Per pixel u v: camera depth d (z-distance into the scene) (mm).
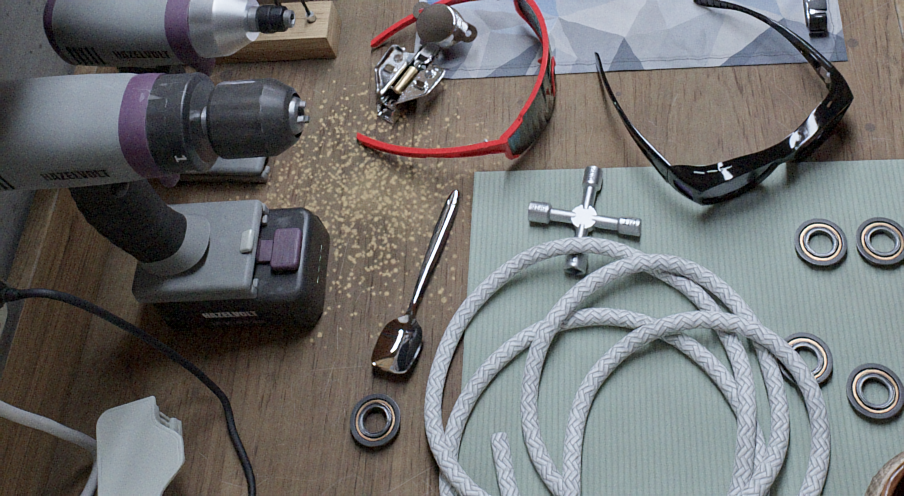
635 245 765
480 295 750
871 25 842
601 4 897
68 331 777
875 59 824
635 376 712
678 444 682
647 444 686
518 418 709
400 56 903
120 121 591
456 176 827
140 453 692
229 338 781
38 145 594
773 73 832
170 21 701
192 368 726
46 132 593
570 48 876
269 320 769
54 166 600
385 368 734
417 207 817
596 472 681
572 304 726
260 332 780
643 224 773
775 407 674
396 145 852
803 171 776
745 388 675
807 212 758
